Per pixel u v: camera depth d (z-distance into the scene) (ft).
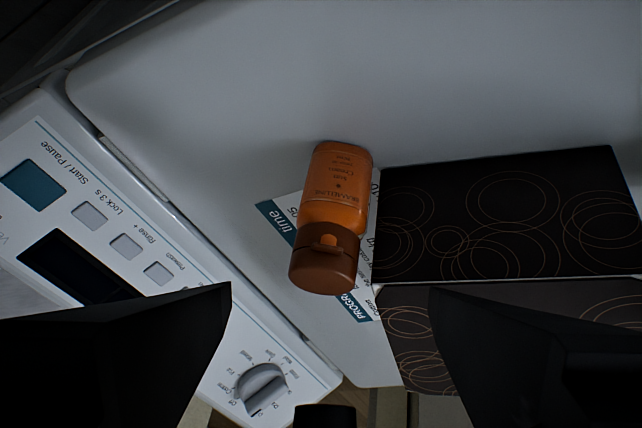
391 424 4.630
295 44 0.737
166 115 0.874
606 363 0.289
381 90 0.769
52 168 0.989
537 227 0.702
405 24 0.689
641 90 0.706
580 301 0.659
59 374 0.301
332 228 0.720
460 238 0.724
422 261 0.713
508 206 0.742
